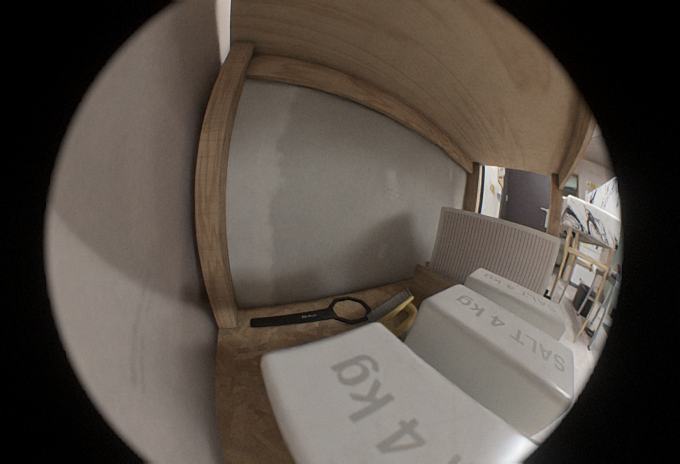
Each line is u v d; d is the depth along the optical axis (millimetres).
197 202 204
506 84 90
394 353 75
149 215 108
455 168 613
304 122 308
